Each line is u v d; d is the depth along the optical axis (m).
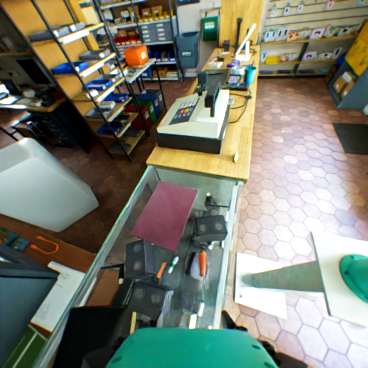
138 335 0.105
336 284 0.395
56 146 2.730
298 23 2.624
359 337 0.960
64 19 1.404
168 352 0.081
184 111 0.780
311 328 1.010
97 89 1.611
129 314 0.415
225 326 0.149
